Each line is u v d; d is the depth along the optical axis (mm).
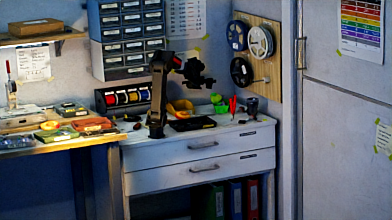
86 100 4292
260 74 4322
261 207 4517
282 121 4253
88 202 4463
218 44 4504
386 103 3550
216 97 4384
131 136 4067
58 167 4336
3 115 3854
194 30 4422
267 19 4163
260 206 4524
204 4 4399
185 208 4685
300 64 4048
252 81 4230
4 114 3869
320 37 3872
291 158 4220
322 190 4103
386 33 3465
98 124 3863
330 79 3868
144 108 4436
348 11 3650
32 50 4102
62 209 4413
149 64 3996
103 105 4215
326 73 3886
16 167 4244
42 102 4201
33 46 4098
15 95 3928
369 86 3629
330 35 3802
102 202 4354
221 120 4274
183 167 4118
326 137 3986
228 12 4473
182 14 4365
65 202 4409
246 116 4326
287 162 4250
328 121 3946
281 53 4127
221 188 4285
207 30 4454
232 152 4207
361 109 3709
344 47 3729
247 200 4382
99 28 4051
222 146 4174
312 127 4072
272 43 4108
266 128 4248
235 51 4383
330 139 3960
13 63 4084
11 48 4059
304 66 4031
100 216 4426
